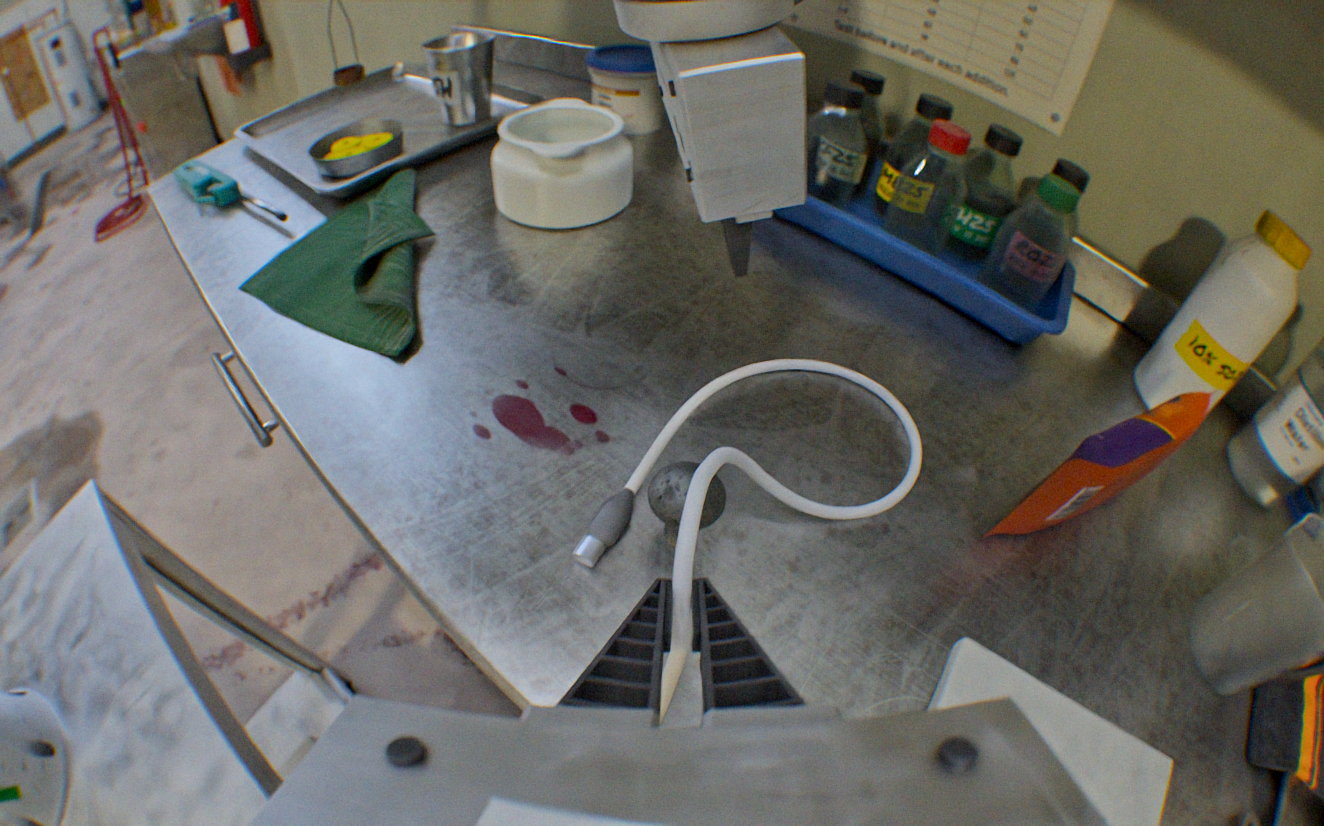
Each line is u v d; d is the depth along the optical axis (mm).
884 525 255
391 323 328
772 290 365
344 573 1126
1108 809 150
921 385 317
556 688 203
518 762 69
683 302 351
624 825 58
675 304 350
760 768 67
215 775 271
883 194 416
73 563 347
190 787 260
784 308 354
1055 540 250
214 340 1582
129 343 1569
